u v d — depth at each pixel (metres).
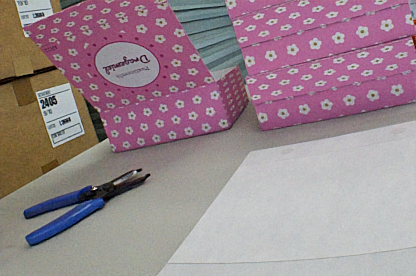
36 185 0.501
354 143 0.347
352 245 0.196
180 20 1.222
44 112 0.754
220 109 0.539
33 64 0.746
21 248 0.292
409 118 0.371
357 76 0.430
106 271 0.233
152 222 0.300
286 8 0.443
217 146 0.474
